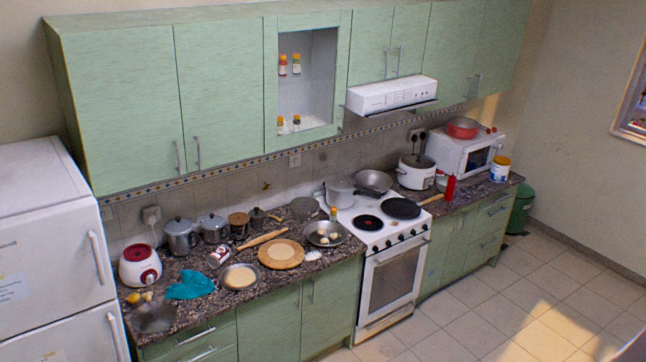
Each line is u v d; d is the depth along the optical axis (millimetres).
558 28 3954
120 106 1888
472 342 3326
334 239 2793
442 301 3661
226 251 2554
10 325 1656
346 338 3204
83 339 1856
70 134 2061
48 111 2050
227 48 2051
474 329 3431
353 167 3337
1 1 1795
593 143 3965
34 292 1657
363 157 3354
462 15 2847
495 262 4010
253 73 2178
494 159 3456
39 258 1616
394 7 2510
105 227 2424
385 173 3329
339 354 3179
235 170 2750
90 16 1923
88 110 1823
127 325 2164
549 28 4014
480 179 3522
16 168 1808
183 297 2323
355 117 3140
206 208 2744
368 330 3141
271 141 2405
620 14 3563
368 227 2899
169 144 2082
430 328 3418
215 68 2058
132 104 1913
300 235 2815
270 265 2517
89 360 1915
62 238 1634
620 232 3974
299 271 2538
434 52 2840
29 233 1561
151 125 1997
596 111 3880
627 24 3543
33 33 1898
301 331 2798
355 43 2456
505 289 3815
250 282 2428
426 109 3024
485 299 3704
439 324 3456
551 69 4090
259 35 2115
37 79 1974
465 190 3371
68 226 1628
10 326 1658
